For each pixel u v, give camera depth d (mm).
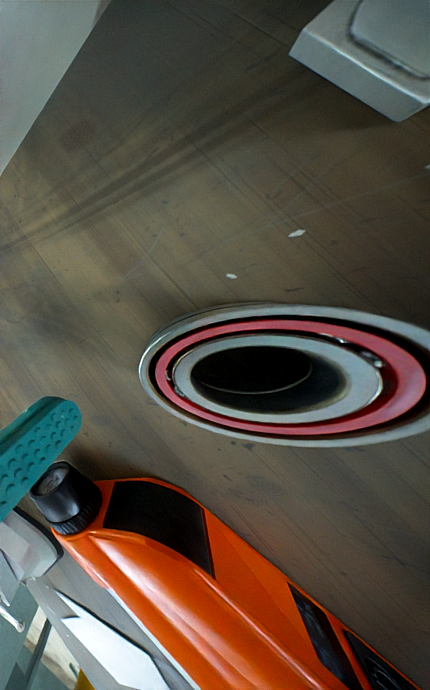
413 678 76
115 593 98
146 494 103
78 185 87
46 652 2871
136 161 74
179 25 59
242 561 83
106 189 82
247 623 67
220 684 80
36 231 105
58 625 260
